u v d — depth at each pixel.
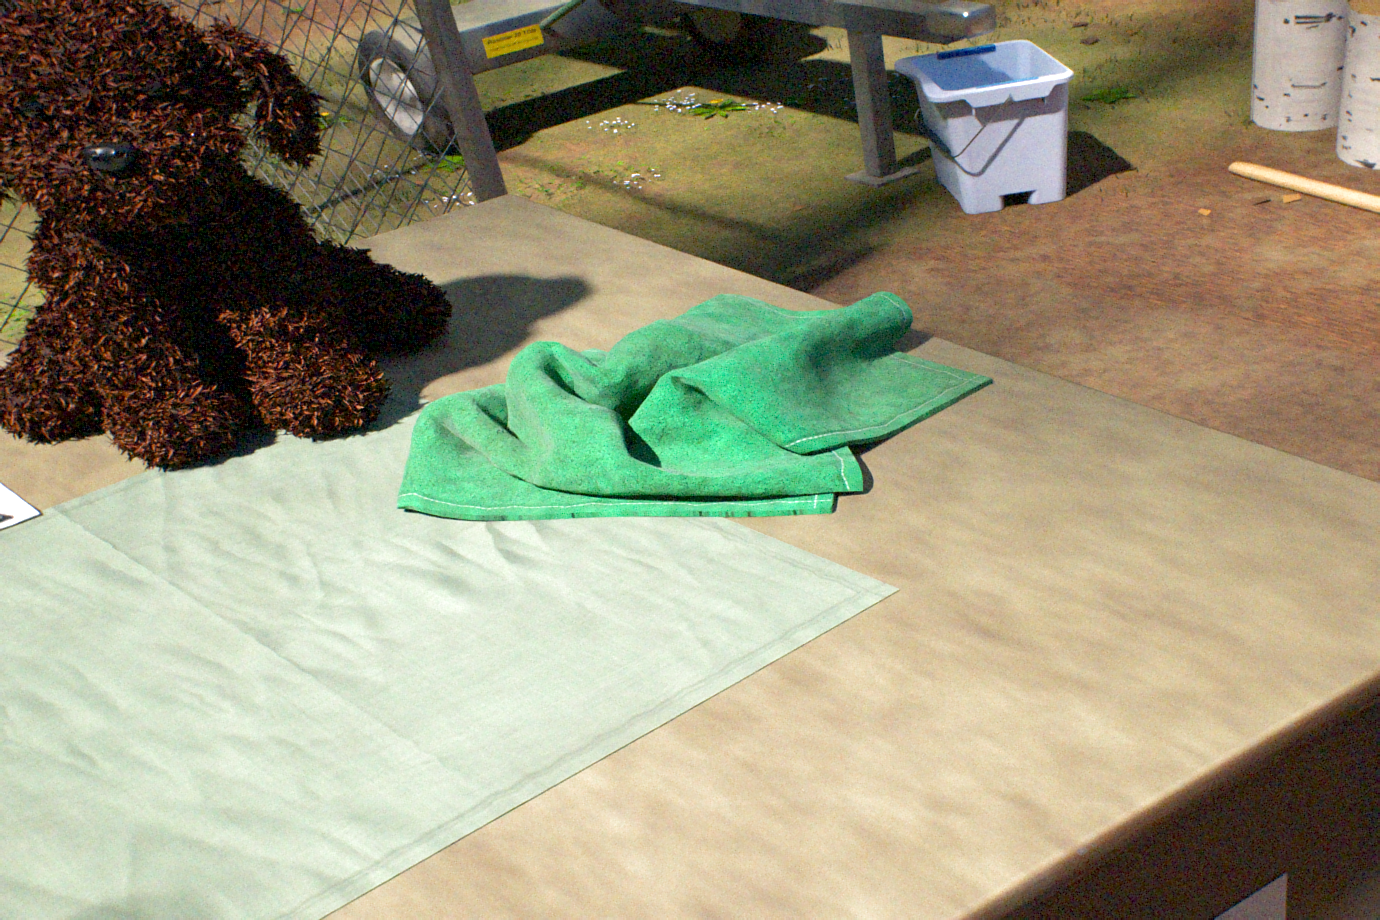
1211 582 0.688
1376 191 3.353
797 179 3.871
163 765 0.669
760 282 1.031
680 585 0.736
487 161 2.543
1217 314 2.959
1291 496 0.738
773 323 0.957
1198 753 0.597
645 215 3.791
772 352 0.828
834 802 0.598
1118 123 3.917
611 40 5.212
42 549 0.842
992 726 0.624
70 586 0.805
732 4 3.836
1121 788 0.586
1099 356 2.874
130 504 0.873
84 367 0.942
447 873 0.592
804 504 0.778
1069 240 3.342
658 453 0.822
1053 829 0.572
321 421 0.891
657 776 0.623
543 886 0.580
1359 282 2.998
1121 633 0.665
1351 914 0.811
